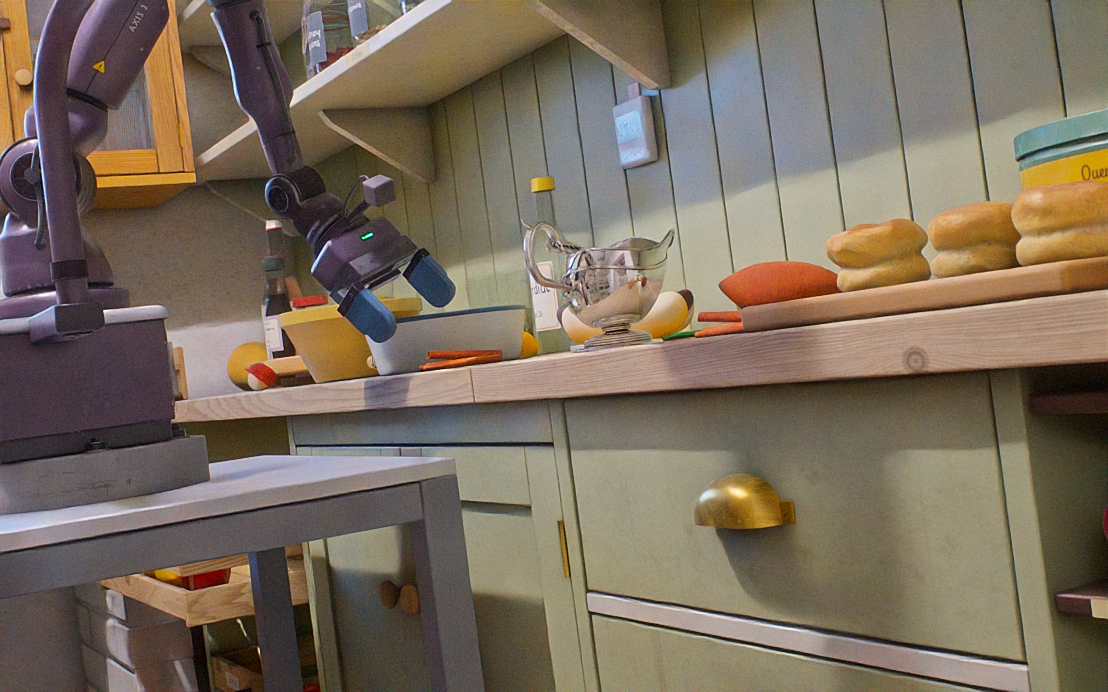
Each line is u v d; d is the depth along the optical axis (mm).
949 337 758
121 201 2659
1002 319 724
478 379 1259
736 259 1624
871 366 813
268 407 1791
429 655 1248
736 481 953
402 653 1558
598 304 1216
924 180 1354
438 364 1401
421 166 2283
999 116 1265
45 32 1130
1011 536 762
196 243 2833
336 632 1731
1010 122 1255
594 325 1235
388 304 1836
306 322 1826
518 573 1292
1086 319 678
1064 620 749
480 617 1373
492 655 1358
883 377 842
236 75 1416
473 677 1237
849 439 870
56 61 1138
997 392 760
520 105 2030
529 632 1285
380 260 1412
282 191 1425
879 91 1394
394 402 1432
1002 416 759
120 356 1273
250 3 1391
